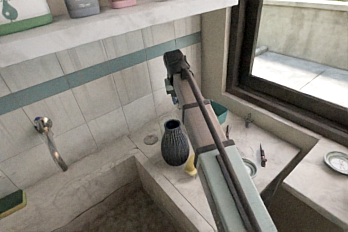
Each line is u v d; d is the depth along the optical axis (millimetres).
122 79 788
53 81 633
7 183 679
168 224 823
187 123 536
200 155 449
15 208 654
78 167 800
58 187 730
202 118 517
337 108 692
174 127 738
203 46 969
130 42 739
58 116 692
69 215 752
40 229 696
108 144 895
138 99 881
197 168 499
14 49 353
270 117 840
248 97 925
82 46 641
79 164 813
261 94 915
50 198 695
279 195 1001
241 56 914
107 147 879
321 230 879
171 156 715
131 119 906
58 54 608
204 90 1115
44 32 379
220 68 945
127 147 869
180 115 1021
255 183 676
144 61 815
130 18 462
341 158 624
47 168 751
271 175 696
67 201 719
